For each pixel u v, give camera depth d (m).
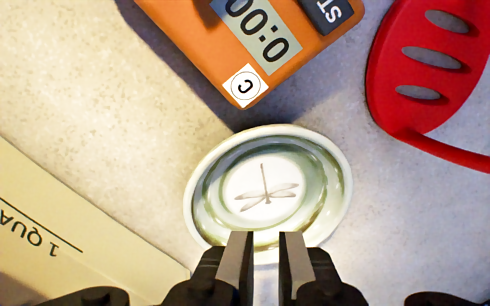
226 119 0.185
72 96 0.164
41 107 0.164
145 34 0.156
